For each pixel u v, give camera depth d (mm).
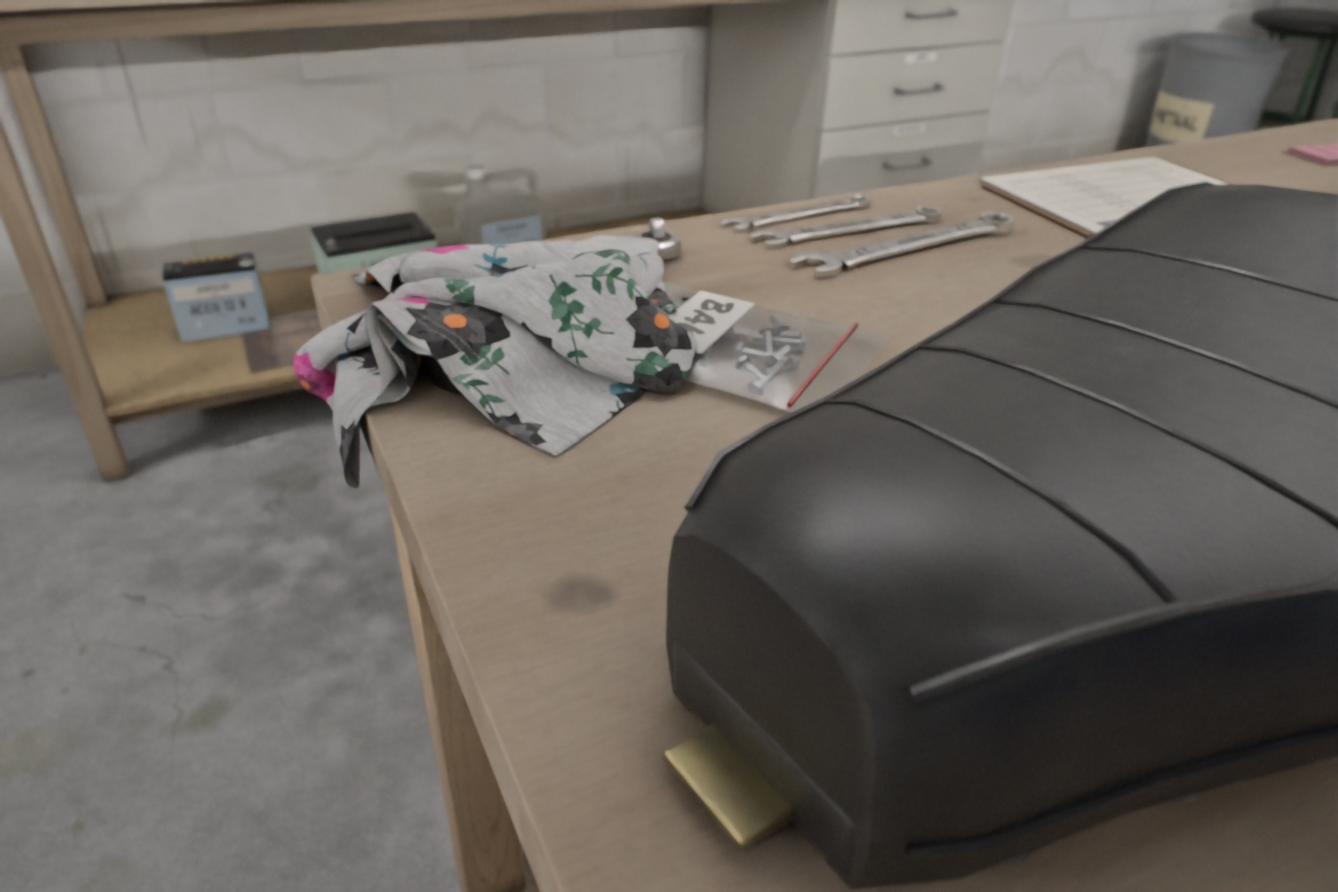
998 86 3069
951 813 260
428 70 2279
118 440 1860
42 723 1367
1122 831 303
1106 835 302
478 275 605
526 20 2317
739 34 2396
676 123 2637
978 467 297
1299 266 462
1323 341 400
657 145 2646
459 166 2432
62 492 1835
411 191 2411
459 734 816
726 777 304
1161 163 911
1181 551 272
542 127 2475
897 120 2251
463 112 2366
